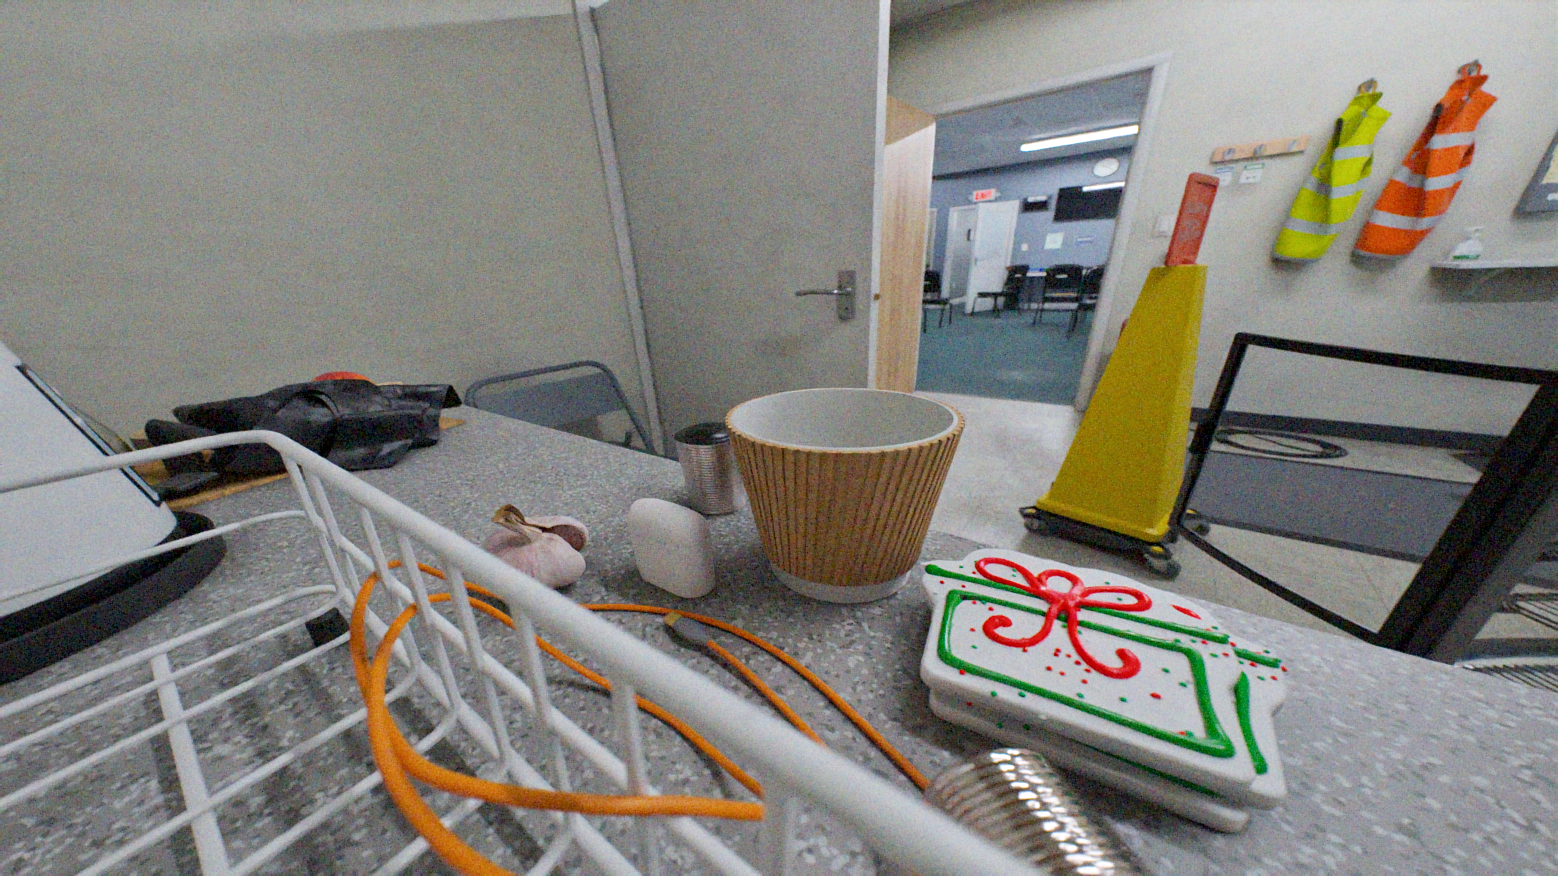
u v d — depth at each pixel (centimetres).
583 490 37.2
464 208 129.0
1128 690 15.1
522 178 138.5
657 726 17.5
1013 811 11.4
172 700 17.7
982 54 246.2
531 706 11.4
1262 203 210.1
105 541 24.7
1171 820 13.8
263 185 100.0
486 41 124.7
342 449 44.6
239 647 19.9
